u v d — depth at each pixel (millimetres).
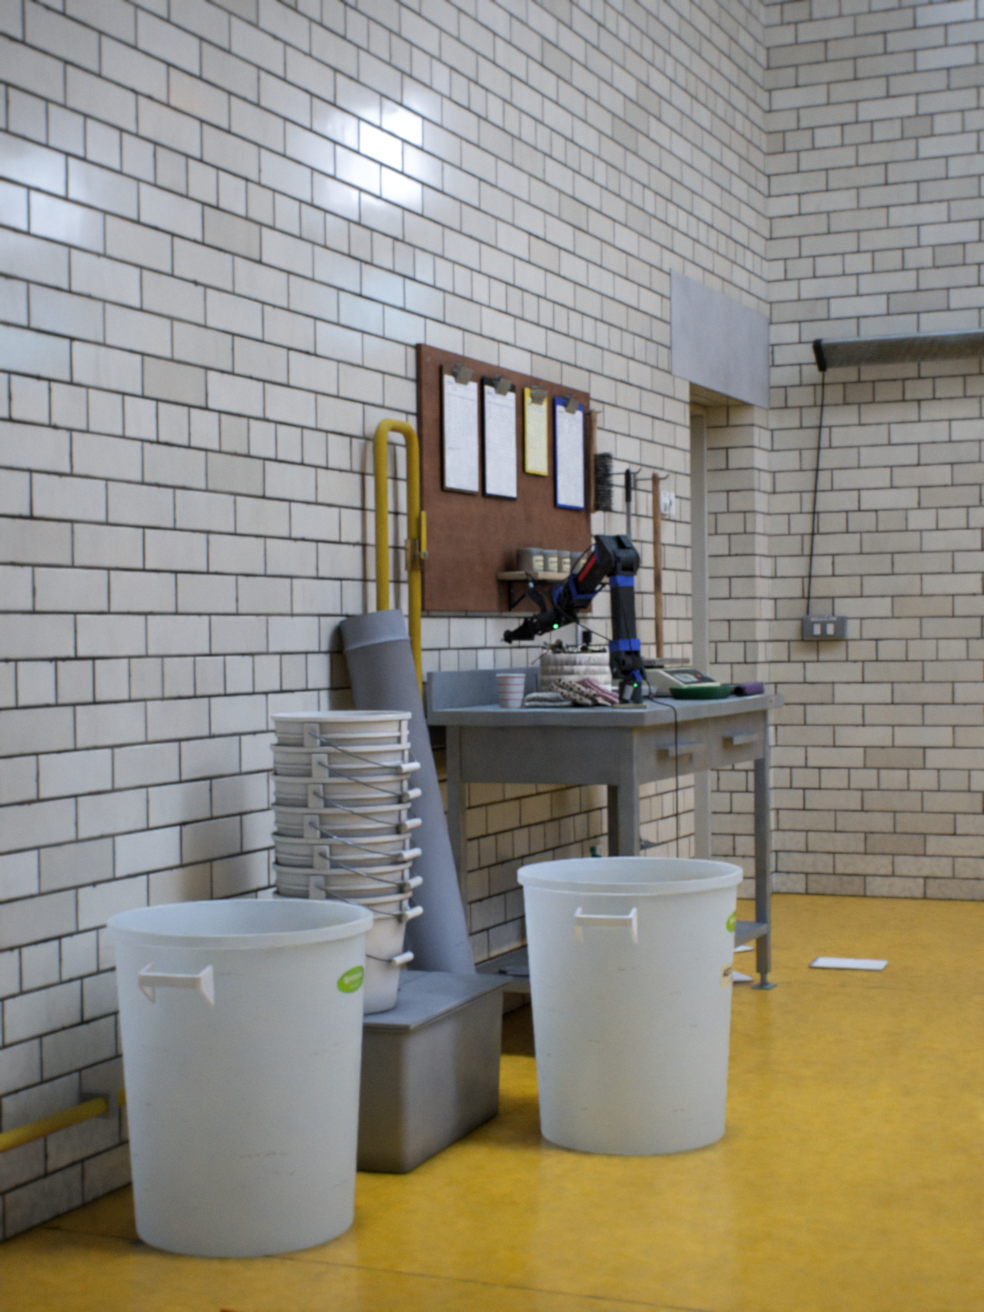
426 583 5255
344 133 4886
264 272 4527
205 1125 3515
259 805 4494
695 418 8210
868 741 8220
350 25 4918
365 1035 4069
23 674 3707
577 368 6324
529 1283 3369
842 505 8242
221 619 4349
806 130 8269
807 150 8269
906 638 8149
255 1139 3518
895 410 8147
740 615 8187
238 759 4411
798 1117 4499
